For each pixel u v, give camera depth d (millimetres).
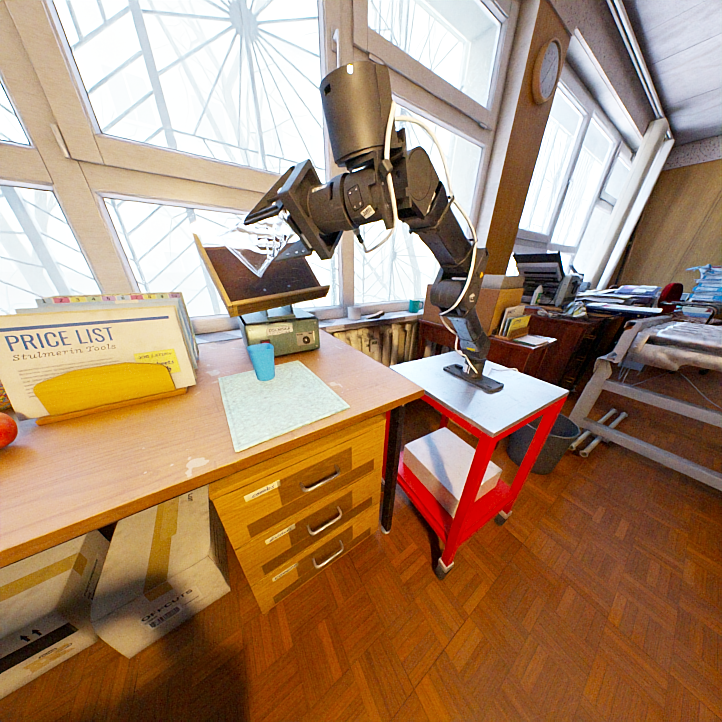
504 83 1493
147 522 729
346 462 607
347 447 586
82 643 619
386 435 934
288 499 536
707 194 3193
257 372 608
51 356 459
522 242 2328
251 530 507
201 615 695
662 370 2499
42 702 553
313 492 577
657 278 3710
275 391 580
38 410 454
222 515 449
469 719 541
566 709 556
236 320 1136
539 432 738
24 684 573
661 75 2133
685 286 3506
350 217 278
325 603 724
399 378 669
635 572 812
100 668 601
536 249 2503
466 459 883
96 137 710
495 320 1199
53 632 566
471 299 460
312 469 544
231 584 763
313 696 567
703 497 1088
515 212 1887
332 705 555
